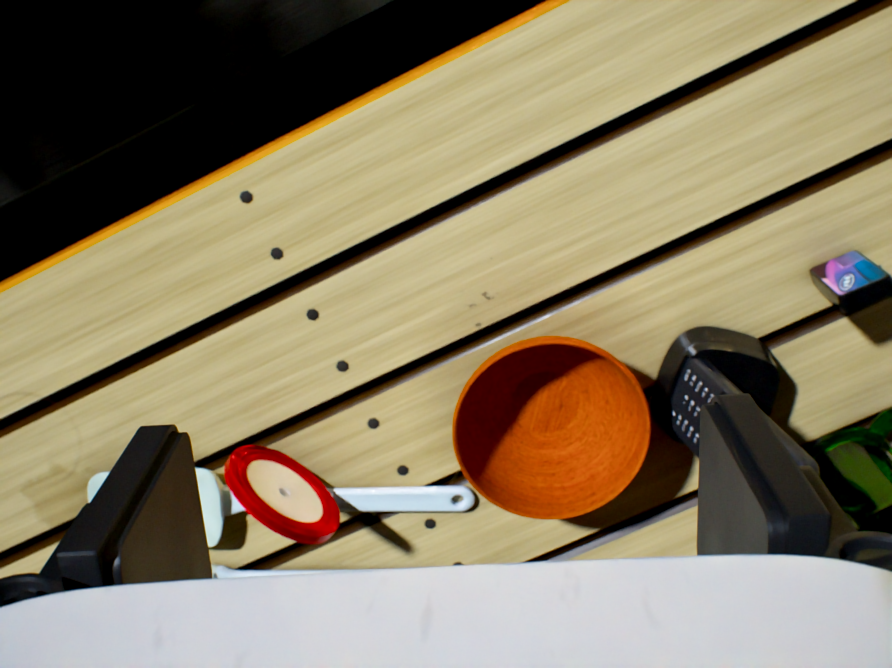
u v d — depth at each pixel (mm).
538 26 592
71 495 701
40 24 883
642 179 623
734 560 96
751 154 617
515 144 616
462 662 84
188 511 161
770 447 142
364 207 630
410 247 639
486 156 619
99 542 129
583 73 601
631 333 657
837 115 608
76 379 672
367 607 92
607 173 621
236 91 1343
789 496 129
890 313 651
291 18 879
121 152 1372
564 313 653
